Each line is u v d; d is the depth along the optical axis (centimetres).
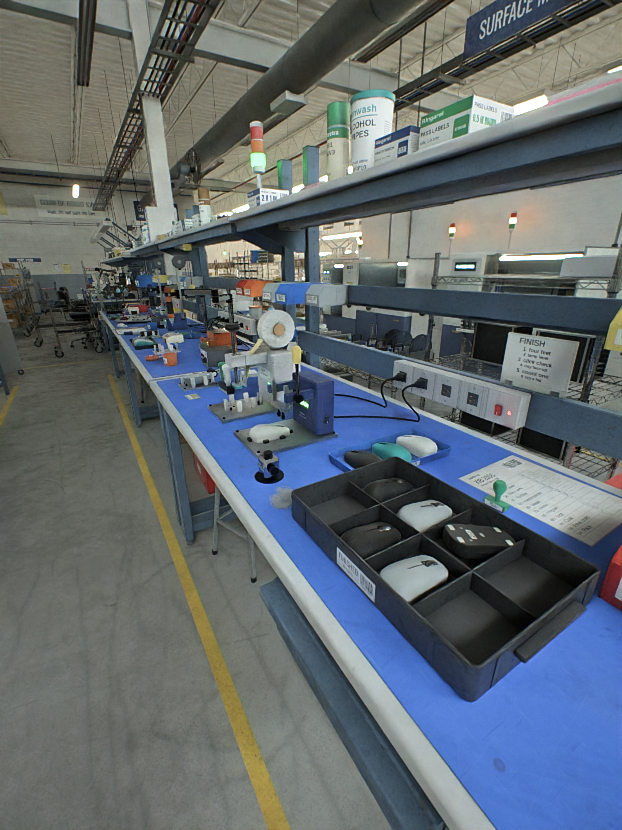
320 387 105.2
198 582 175.5
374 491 77.3
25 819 100.4
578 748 39.6
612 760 38.6
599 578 60.9
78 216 1270.2
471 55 250.3
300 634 63.8
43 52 607.0
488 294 98.5
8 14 514.0
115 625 154.8
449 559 59.9
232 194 1785.4
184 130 953.2
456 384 109.2
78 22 369.8
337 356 166.9
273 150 1124.6
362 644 50.7
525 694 44.6
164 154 459.9
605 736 40.5
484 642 49.5
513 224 411.2
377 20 319.6
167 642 147.5
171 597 167.7
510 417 96.8
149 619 157.3
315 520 66.3
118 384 479.3
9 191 1168.5
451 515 72.8
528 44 342.5
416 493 77.4
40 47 590.9
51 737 118.0
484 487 85.9
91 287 938.4
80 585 174.6
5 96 763.3
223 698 128.0
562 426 90.4
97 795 104.8
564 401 89.1
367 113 94.9
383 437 106.4
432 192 84.7
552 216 393.7
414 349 227.2
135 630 152.6
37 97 761.6
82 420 366.0
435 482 78.1
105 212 1304.4
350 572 59.6
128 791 105.5
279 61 435.1
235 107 551.2
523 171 67.6
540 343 92.3
